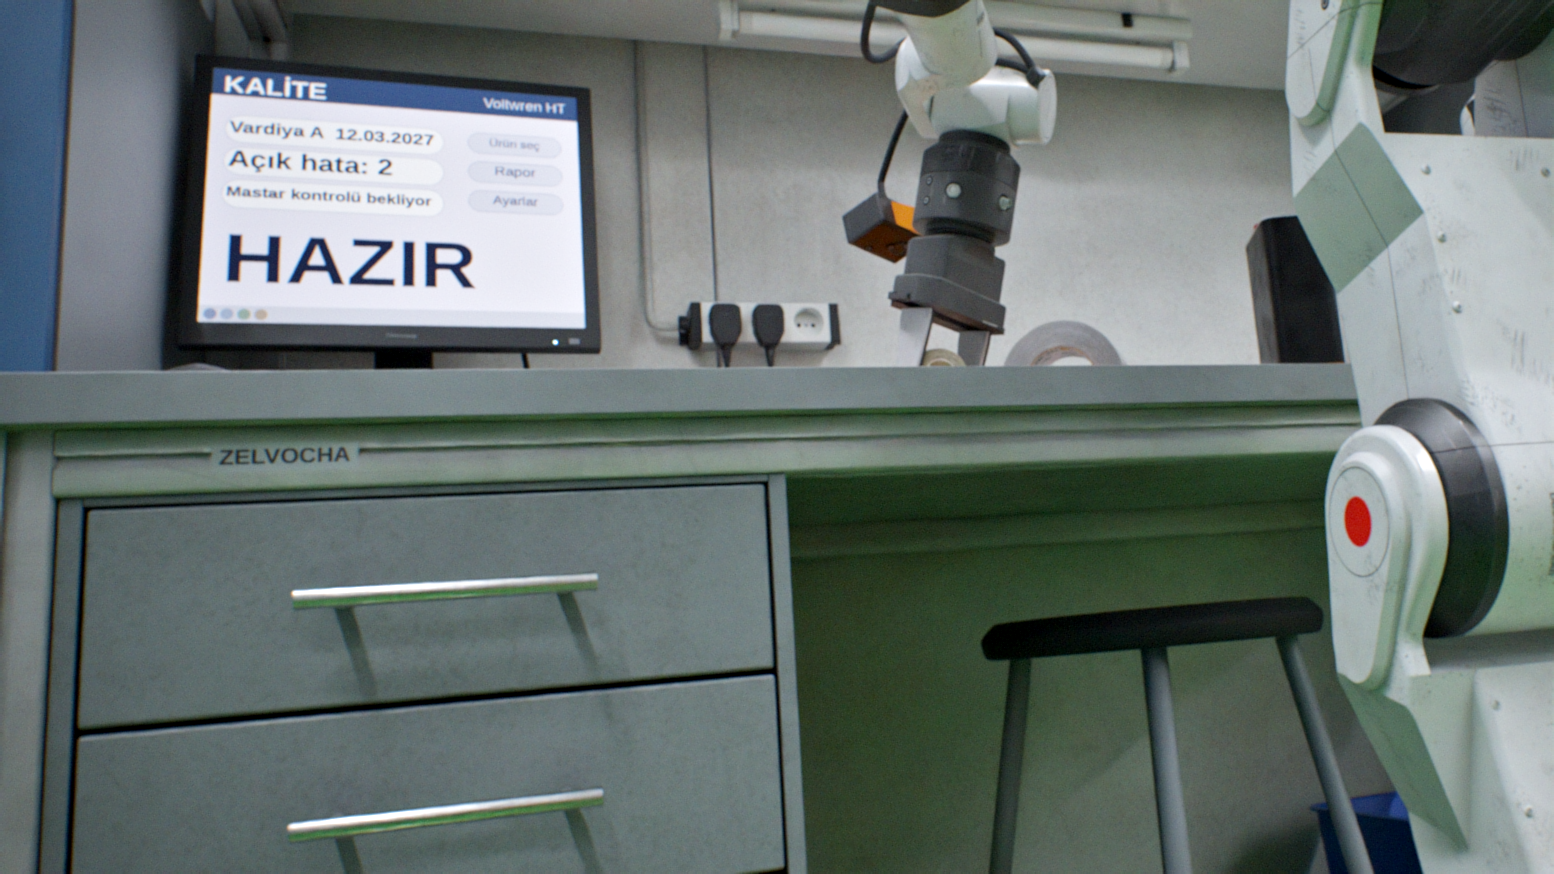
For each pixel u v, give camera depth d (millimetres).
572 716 821
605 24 1649
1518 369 756
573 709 822
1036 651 1152
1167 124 2014
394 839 774
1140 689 1803
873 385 910
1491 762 728
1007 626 1199
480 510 828
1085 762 1754
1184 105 2032
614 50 1736
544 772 809
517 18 1616
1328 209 841
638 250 1691
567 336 1454
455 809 750
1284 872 1819
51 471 753
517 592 786
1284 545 1929
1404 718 745
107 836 727
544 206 1495
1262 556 1912
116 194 1175
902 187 1838
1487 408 735
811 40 1740
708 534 873
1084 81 1978
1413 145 786
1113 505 1715
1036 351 1407
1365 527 753
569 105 1551
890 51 1099
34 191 1024
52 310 1022
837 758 1643
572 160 1528
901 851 1646
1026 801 1715
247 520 782
